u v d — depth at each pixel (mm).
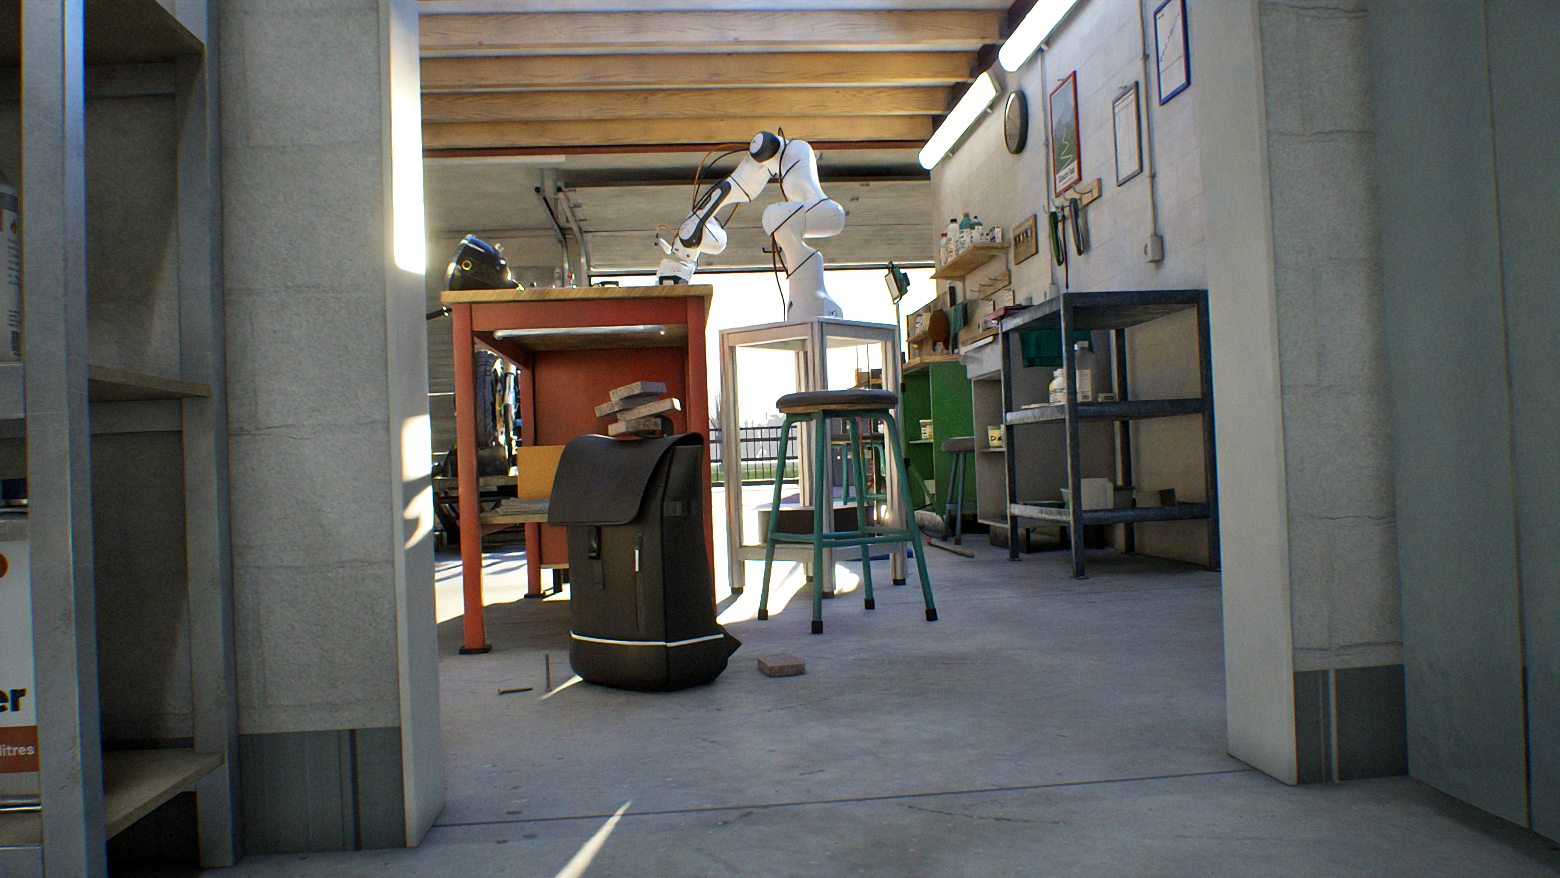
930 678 2172
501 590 4100
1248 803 1327
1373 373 1412
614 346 3825
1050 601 3201
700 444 2222
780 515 3681
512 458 5783
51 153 943
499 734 1845
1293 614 1395
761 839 1281
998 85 6025
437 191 9249
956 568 4237
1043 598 3273
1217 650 2325
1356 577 1404
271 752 1284
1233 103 1458
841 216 3739
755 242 10689
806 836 1285
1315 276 1408
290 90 1303
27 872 929
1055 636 2597
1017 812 1338
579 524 2211
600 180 9140
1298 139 1410
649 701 2064
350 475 1299
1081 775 1478
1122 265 4594
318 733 1289
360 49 1311
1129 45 4422
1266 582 1425
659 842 1284
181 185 1252
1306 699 1394
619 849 1265
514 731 1863
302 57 1305
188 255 1251
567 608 3495
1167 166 4134
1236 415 1487
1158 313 4034
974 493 5995
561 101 6914
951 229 6803
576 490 2237
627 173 8959
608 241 10508
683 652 2144
